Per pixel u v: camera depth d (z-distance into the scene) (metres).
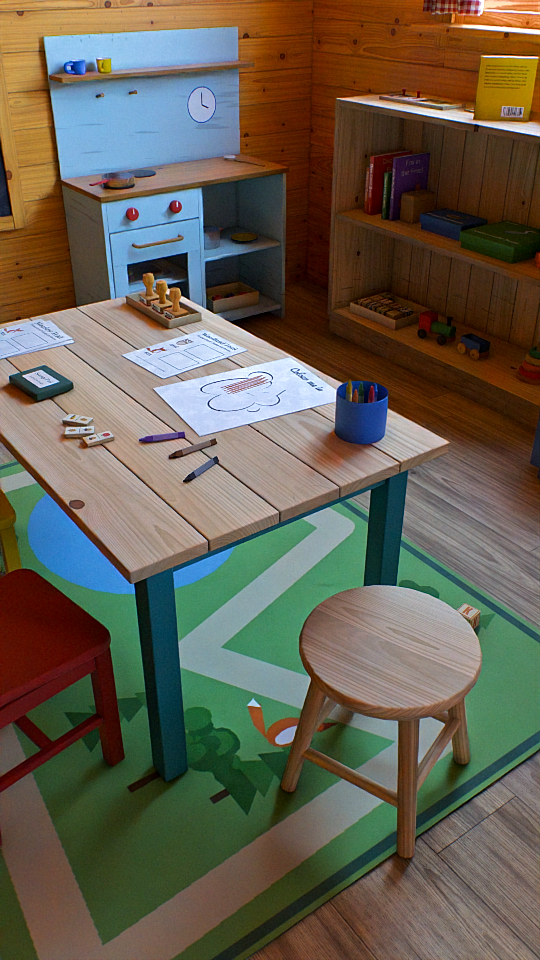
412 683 1.213
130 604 1.819
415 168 2.766
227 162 3.038
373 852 1.316
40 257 2.914
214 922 1.221
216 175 2.860
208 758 1.470
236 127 3.118
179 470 1.329
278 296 3.230
